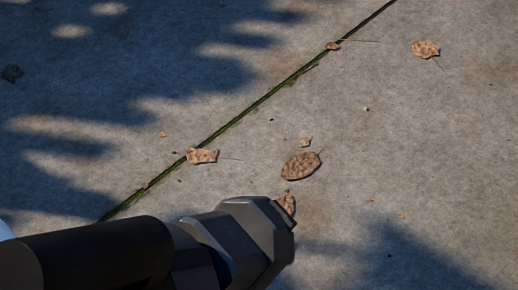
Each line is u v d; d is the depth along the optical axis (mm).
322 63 2047
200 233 528
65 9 2184
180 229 513
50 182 1772
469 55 2074
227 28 2137
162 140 1860
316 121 1907
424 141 1868
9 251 375
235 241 540
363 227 1698
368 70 2031
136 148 1843
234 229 551
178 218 1709
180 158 1824
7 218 1704
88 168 1800
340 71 2027
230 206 563
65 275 378
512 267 1634
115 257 408
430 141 1868
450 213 1726
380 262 1639
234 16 2171
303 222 1705
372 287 1598
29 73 2009
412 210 1730
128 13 2175
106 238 409
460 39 2117
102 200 1739
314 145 1855
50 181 1774
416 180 1787
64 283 378
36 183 1769
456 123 1908
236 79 2003
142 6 2196
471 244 1671
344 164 1817
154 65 2035
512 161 1829
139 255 423
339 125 1899
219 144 1854
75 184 1769
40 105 1933
